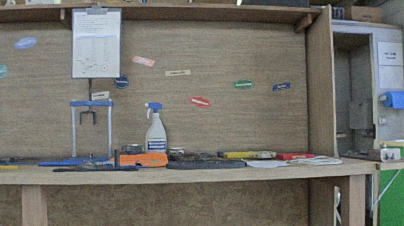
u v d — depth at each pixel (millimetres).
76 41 1580
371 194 1323
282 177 1251
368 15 3554
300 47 1935
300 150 1915
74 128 1644
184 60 1861
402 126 3449
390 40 3467
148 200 1816
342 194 1371
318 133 1817
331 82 1665
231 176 1231
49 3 1619
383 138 3419
